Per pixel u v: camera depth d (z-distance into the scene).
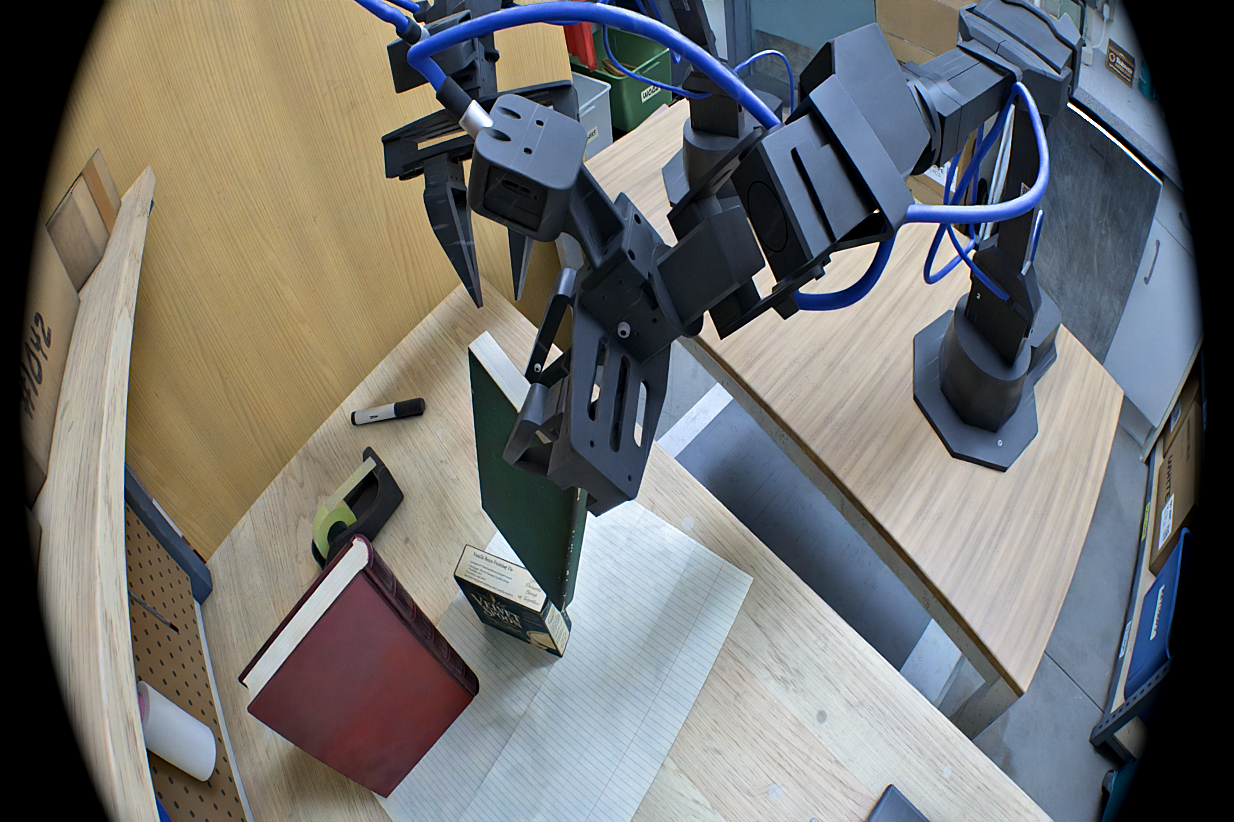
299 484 0.784
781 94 2.833
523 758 0.531
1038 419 0.581
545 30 0.890
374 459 0.705
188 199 0.575
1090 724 0.971
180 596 0.596
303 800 0.520
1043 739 1.022
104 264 0.322
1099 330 1.303
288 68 0.616
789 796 0.463
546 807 0.500
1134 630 0.962
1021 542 0.509
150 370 0.611
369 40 0.689
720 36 2.880
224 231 0.641
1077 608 1.165
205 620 0.675
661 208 0.925
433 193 0.369
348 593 0.388
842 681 0.510
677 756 0.509
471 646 0.607
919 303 0.722
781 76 2.857
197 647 0.576
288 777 0.537
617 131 2.607
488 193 0.232
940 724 0.455
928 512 0.563
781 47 2.742
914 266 0.761
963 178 0.320
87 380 0.212
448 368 0.847
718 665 0.550
